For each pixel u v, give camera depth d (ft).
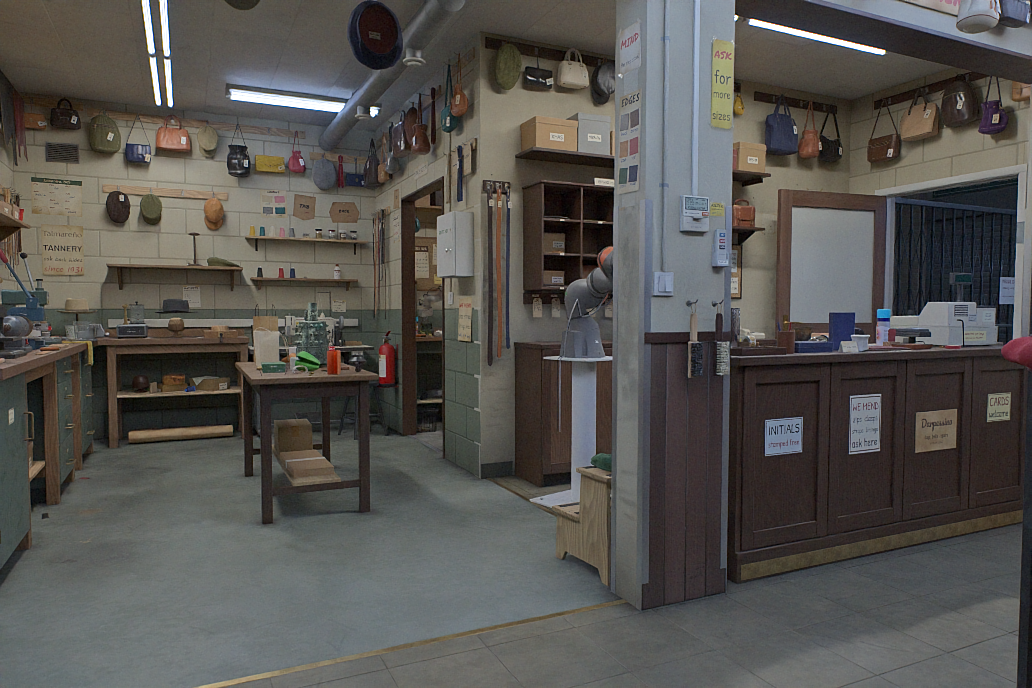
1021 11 10.508
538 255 14.687
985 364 11.349
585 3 13.390
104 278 19.801
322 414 15.942
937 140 17.240
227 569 9.773
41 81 17.940
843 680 6.835
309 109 20.386
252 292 21.485
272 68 16.971
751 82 17.889
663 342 8.367
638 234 8.329
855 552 10.202
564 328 15.876
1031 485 5.219
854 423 10.163
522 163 15.252
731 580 9.351
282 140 21.666
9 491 9.427
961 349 11.059
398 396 20.907
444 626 8.003
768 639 7.693
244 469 15.401
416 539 11.076
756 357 9.165
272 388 11.867
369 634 7.802
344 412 20.448
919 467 10.826
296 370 13.268
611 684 6.759
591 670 7.023
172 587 9.131
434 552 10.476
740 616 8.277
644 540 8.393
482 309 15.001
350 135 22.537
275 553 10.425
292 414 22.147
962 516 11.240
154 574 9.584
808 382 9.737
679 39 8.301
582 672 6.984
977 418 11.316
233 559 10.170
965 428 11.195
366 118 17.573
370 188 22.078
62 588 9.094
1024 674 5.288
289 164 21.486
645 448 8.341
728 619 8.195
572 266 15.275
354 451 18.104
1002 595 8.900
